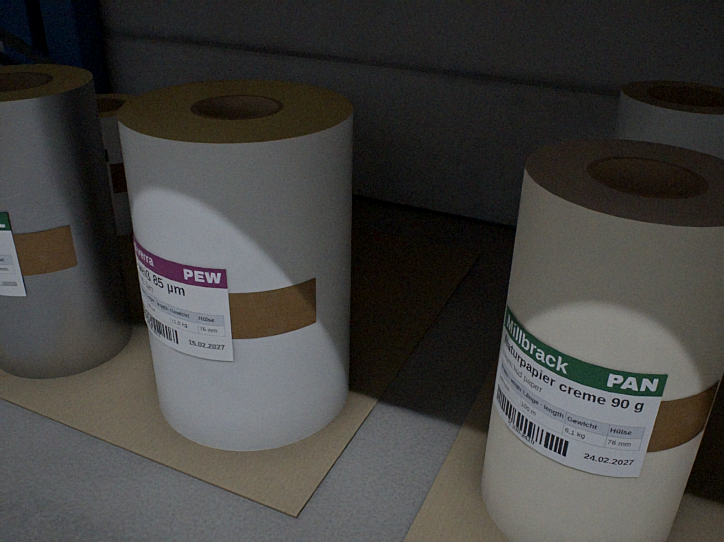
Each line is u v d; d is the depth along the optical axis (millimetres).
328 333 708
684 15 969
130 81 1442
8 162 695
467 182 1218
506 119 1141
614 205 470
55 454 716
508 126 1145
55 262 758
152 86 1423
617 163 555
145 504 661
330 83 1249
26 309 773
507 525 627
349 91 1240
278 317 655
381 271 1069
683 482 581
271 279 634
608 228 460
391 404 799
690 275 458
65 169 729
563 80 1077
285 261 632
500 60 1105
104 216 798
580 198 479
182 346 674
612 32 1018
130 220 1159
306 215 625
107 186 806
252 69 1306
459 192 1233
